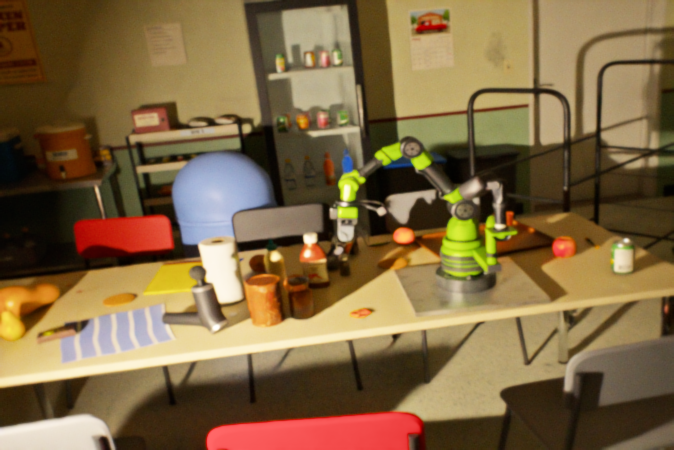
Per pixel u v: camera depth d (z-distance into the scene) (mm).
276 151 4129
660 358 1641
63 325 2156
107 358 1907
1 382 1848
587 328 3301
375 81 4676
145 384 3141
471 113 3255
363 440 1439
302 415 2783
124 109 4517
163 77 4481
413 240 2599
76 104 4466
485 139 4927
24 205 4646
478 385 2889
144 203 4390
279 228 3098
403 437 1438
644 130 5207
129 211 4758
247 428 1412
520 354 3113
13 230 4695
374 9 4512
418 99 4760
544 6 4811
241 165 3156
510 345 3203
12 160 4170
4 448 1496
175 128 4342
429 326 1967
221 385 3073
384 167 4536
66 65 4376
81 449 1539
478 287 2084
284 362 3231
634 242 4379
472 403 2762
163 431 2758
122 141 4587
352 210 2003
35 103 4430
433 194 3134
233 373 3170
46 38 4305
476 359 3103
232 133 4668
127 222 3128
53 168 4117
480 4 4593
